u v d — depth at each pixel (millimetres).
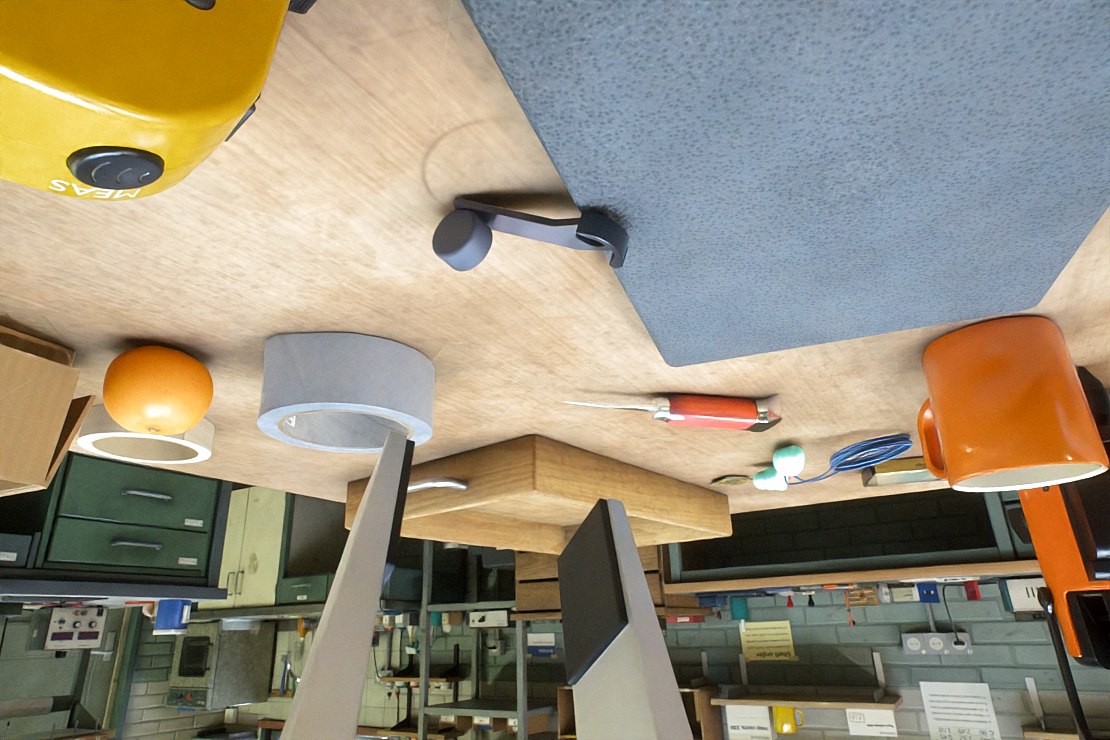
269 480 749
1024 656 2260
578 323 388
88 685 3842
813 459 722
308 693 84
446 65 210
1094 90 202
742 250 281
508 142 244
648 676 111
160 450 568
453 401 511
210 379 409
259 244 302
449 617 3446
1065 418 368
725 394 513
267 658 4221
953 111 207
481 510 910
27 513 1828
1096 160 232
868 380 492
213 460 660
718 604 2344
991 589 2361
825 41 181
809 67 189
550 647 3233
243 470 702
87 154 135
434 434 593
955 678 2343
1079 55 189
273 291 343
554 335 403
